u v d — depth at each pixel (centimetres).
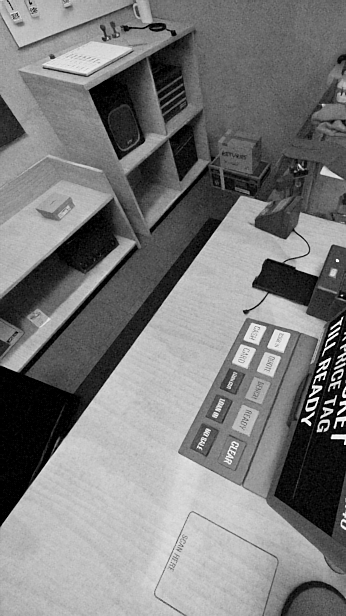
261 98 194.1
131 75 162.6
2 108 130.2
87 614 37.2
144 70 157.2
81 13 146.9
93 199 158.8
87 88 125.7
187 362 56.1
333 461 23.8
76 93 129.3
